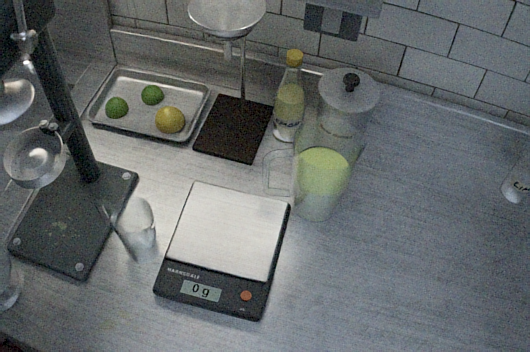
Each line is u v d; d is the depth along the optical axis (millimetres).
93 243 822
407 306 783
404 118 956
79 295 784
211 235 816
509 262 826
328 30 587
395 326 764
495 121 882
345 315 776
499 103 868
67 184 888
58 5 987
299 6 851
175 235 815
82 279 787
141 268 816
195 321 767
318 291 799
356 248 843
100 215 853
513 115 877
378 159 950
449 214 882
